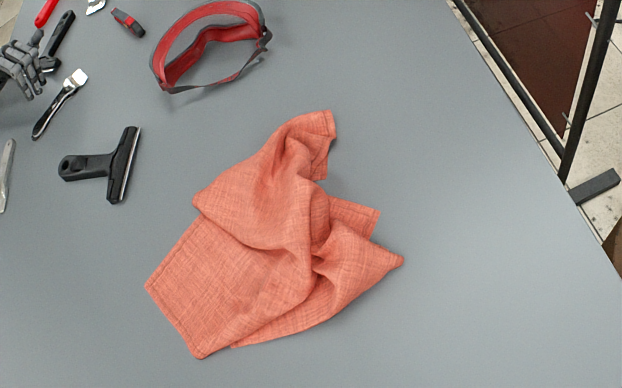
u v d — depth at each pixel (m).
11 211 0.423
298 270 0.390
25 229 0.413
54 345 0.345
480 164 0.494
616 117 1.388
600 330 0.408
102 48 0.579
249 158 0.462
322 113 0.498
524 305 0.420
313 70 0.554
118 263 0.411
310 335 0.395
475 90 0.544
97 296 0.387
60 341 0.349
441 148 0.503
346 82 0.546
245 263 0.418
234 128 0.508
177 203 0.455
